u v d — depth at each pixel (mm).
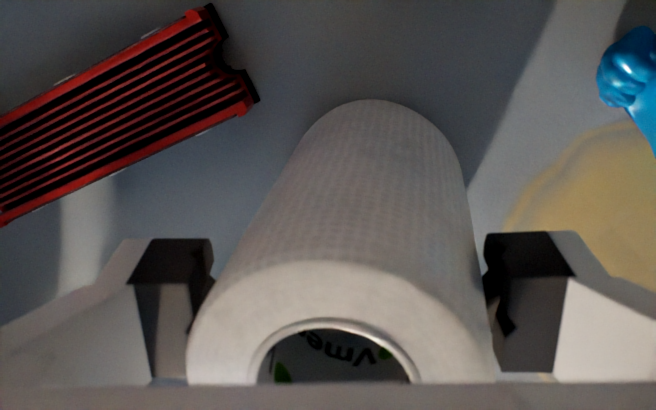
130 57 136
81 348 83
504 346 93
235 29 141
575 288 86
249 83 144
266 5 137
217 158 155
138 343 92
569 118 137
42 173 156
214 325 81
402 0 133
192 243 100
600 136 138
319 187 94
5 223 160
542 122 139
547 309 90
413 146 116
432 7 132
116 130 144
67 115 144
